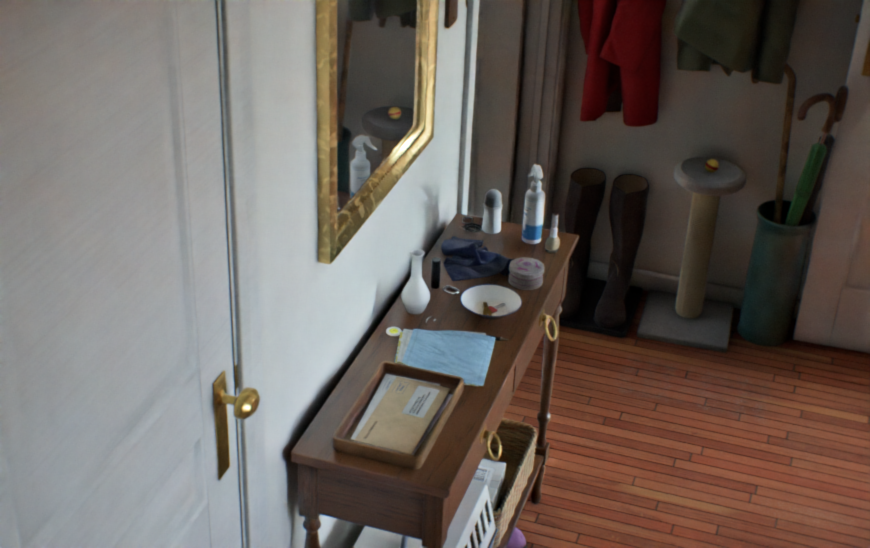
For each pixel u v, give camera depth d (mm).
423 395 2599
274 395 2375
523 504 3319
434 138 3028
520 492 3314
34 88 1483
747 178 4236
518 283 2968
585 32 4066
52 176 1553
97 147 1637
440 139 3078
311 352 2518
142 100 1721
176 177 1868
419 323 2840
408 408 2561
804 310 4229
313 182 2352
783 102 4080
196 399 2058
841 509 3599
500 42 4146
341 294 2619
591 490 3633
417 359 2717
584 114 4115
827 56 3970
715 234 4366
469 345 2767
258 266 2144
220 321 2086
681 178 4079
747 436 3861
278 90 2123
